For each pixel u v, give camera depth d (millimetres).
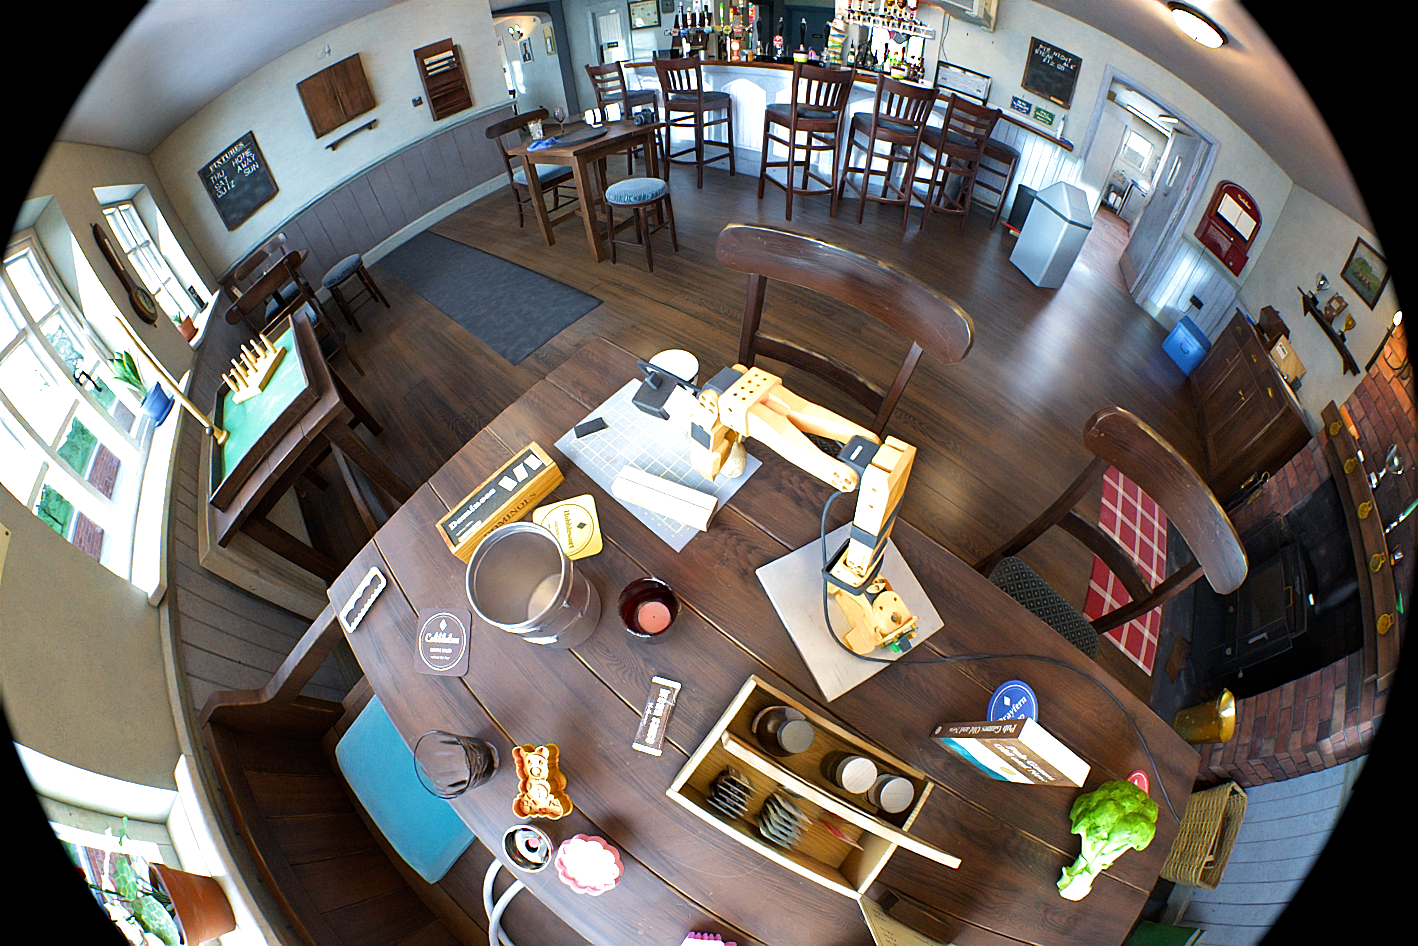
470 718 426
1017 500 1353
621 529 556
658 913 303
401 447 1627
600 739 418
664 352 563
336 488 1533
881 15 1924
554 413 669
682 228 2473
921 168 2496
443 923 418
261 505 740
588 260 2310
